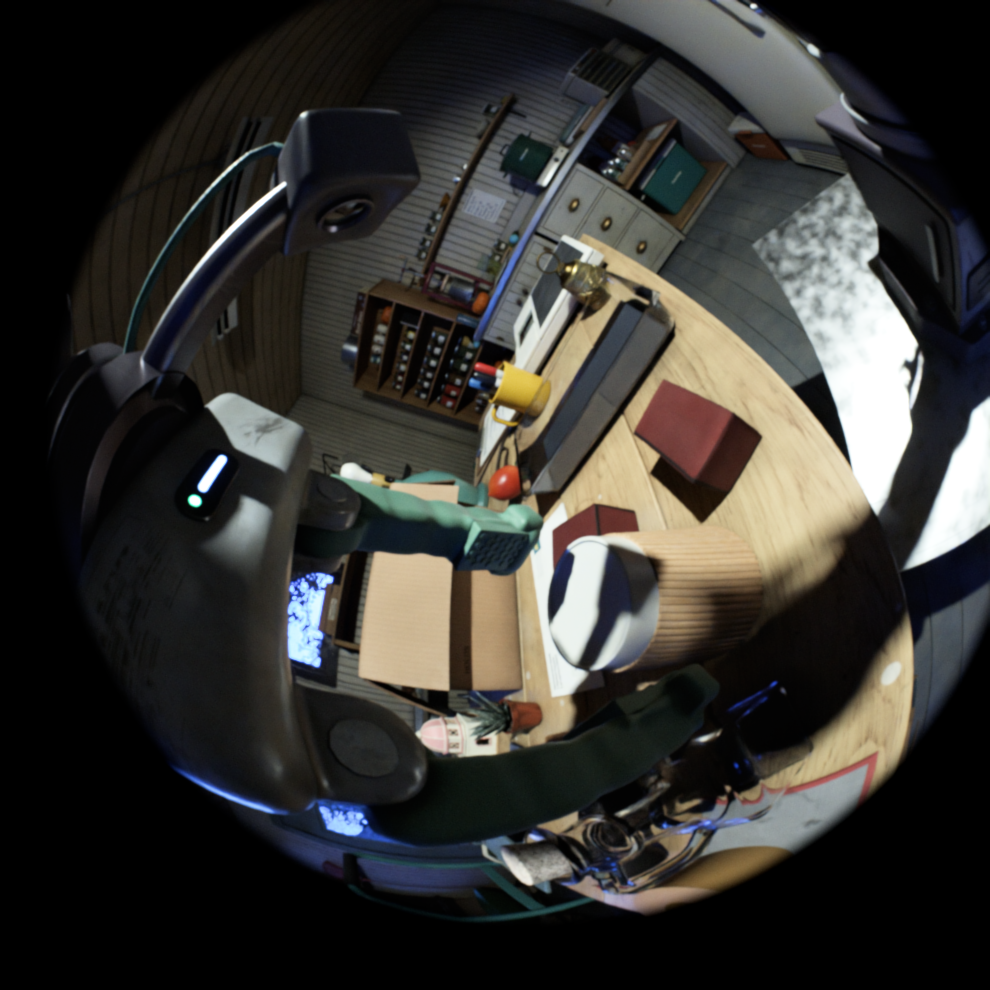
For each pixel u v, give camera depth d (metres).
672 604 0.110
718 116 0.743
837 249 0.193
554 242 1.637
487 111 1.147
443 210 1.711
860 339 0.182
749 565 0.139
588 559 0.143
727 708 0.106
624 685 0.193
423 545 0.095
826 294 0.227
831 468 0.113
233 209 0.493
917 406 0.104
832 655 0.066
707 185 1.176
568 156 1.128
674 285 1.500
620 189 1.252
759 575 0.135
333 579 1.825
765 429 0.167
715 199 1.207
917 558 0.071
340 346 2.403
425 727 0.305
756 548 0.148
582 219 1.396
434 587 0.349
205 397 1.012
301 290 1.884
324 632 1.245
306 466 0.054
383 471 2.700
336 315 2.172
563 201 1.314
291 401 2.481
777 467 0.151
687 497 0.218
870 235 0.125
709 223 1.258
